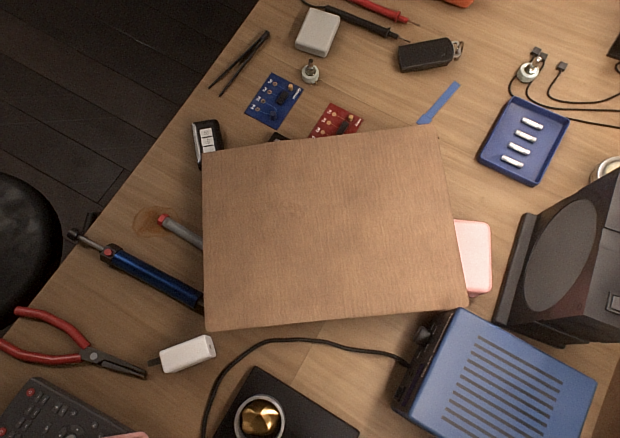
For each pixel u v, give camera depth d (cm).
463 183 57.6
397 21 64.6
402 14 64.9
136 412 50.0
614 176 42.0
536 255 51.1
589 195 44.9
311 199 52.3
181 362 47.5
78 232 54.3
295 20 64.7
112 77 161.4
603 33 63.7
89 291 53.8
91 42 165.4
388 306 49.5
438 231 50.5
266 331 52.4
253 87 61.7
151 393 50.6
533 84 61.6
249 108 60.6
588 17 64.4
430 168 52.3
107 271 54.5
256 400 48.7
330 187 52.7
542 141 59.0
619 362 20.6
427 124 54.4
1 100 158.5
